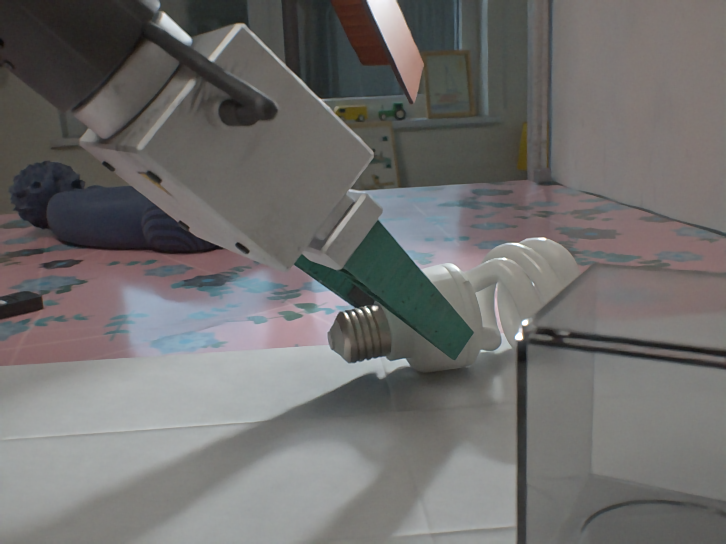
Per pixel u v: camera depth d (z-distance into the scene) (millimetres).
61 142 2309
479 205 884
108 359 436
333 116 292
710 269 570
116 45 277
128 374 412
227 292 565
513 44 2505
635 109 818
